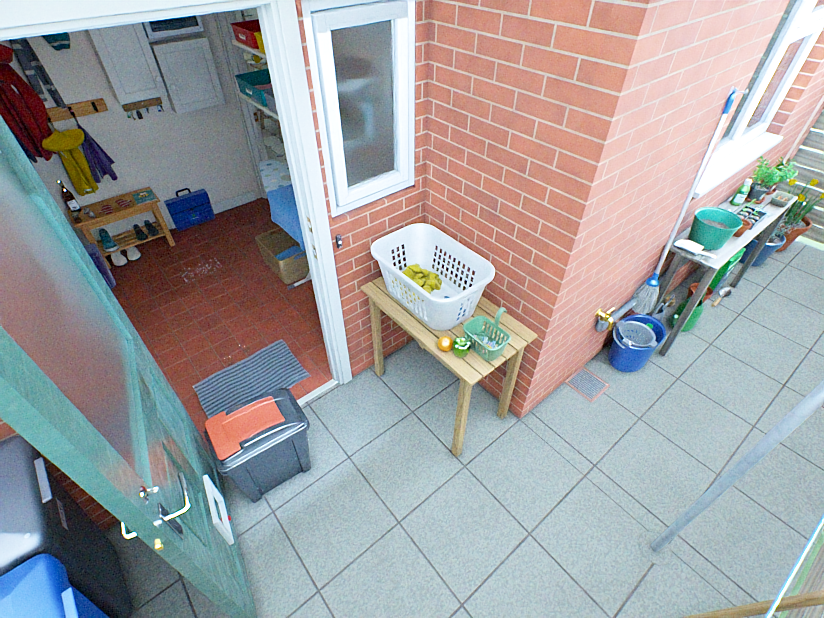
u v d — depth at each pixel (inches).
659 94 59.24
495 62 64.31
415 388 107.61
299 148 67.70
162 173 148.58
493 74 65.49
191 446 73.12
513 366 88.20
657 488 89.20
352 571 78.67
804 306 127.88
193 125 146.84
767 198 114.32
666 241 100.36
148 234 147.85
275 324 124.08
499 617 73.55
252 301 131.20
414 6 67.87
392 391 107.11
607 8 49.76
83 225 131.23
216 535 68.76
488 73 66.10
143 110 134.59
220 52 140.65
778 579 77.41
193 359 114.94
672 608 74.35
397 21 66.95
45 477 57.24
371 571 78.65
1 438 62.21
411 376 110.30
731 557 79.96
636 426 99.54
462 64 69.18
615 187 66.26
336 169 73.99
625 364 108.64
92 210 136.02
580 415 101.72
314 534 83.26
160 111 137.61
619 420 100.69
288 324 124.04
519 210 73.25
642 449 95.43
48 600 46.49
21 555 50.24
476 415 101.92
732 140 102.22
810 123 132.19
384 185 82.81
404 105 75.97
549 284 75.33
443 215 89.94
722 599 75.27
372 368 112.29
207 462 84.44
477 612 74.08
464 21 65.39
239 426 78.01
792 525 83.92
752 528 83.55
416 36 70.45
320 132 68.97
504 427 99.57
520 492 88.77
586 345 104.08
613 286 92.67
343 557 80.34
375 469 92.54
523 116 64.61
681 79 61.08
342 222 81.13
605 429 99.03
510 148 69.05
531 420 100.84
